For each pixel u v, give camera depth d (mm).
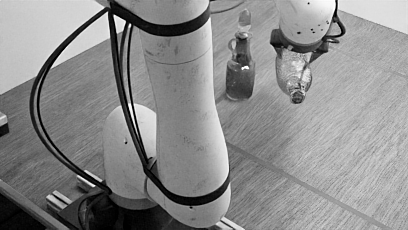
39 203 1435
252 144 1626
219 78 1864
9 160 1548
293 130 1678
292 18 1223
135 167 1173
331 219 1424
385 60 1973
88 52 1957
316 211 1442
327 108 1761
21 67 1786
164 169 1062
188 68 910
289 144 1631
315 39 1296
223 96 1791
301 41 1299
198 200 1081
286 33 1302
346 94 1819
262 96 1798
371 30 2123
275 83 1852
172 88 935
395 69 1934
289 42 1338
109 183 1282
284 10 1233
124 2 888
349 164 1575
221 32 2082
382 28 2137
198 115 981
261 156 1589
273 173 1540
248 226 1399
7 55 1729
